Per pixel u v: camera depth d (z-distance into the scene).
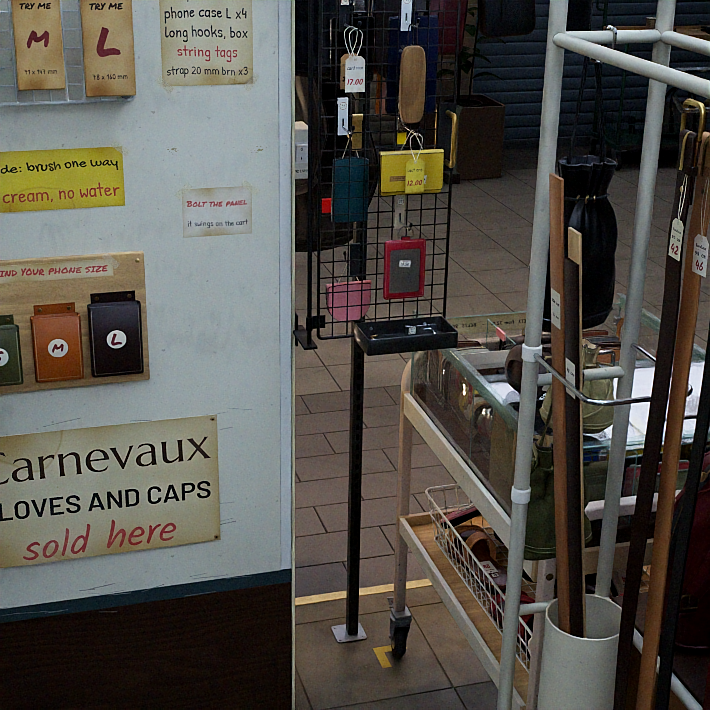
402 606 2.879
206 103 2.044
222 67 2.028
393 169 2.035
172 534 2.317
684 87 1.282
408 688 2.835
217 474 2.299
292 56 2.059
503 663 1.924
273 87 2.066
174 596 2.374
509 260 5.808
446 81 7.483
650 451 1.550
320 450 3.944
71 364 2.109
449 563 2.641
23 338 2.090
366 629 3.046
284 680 2.520
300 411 4.214
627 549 2.092
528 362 1.732
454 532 2.541
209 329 2.193
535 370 1.737
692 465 1.463
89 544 2.276
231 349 2.219
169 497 2.288
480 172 7.218
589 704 1.805
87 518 2.256
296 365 4.587
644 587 2.568
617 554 2.090
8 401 2.137
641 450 2.207
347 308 2.167
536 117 7.951
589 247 1.721
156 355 2.182
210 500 2.314
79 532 2.261
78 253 2.076
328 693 2.813
